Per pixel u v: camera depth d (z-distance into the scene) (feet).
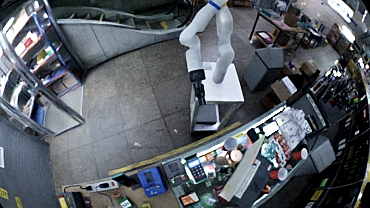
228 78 3.340
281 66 4.752
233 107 3.413
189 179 1.930
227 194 1.460
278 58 4.591
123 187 2.014
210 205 1.714
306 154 1.871
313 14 15.020
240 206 1.700
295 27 6.534
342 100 1.809
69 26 4.465
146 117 5.924
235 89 3.168
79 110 5.565
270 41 7.913
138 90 6.660
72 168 4.472
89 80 7.162
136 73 7.252
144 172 1.951
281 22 6.170
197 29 1.696
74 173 4.361
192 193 1.987
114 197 1.889
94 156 4.921
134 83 6.893
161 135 5.519
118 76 7.192
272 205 3.693
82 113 5.747
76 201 1.497
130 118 5.895
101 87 6.832
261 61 5.100
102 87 6.829
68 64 5.585
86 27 5.232
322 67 8.599
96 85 6.924
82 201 1.670
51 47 3.675
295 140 2.159
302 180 3.992
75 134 5.381
